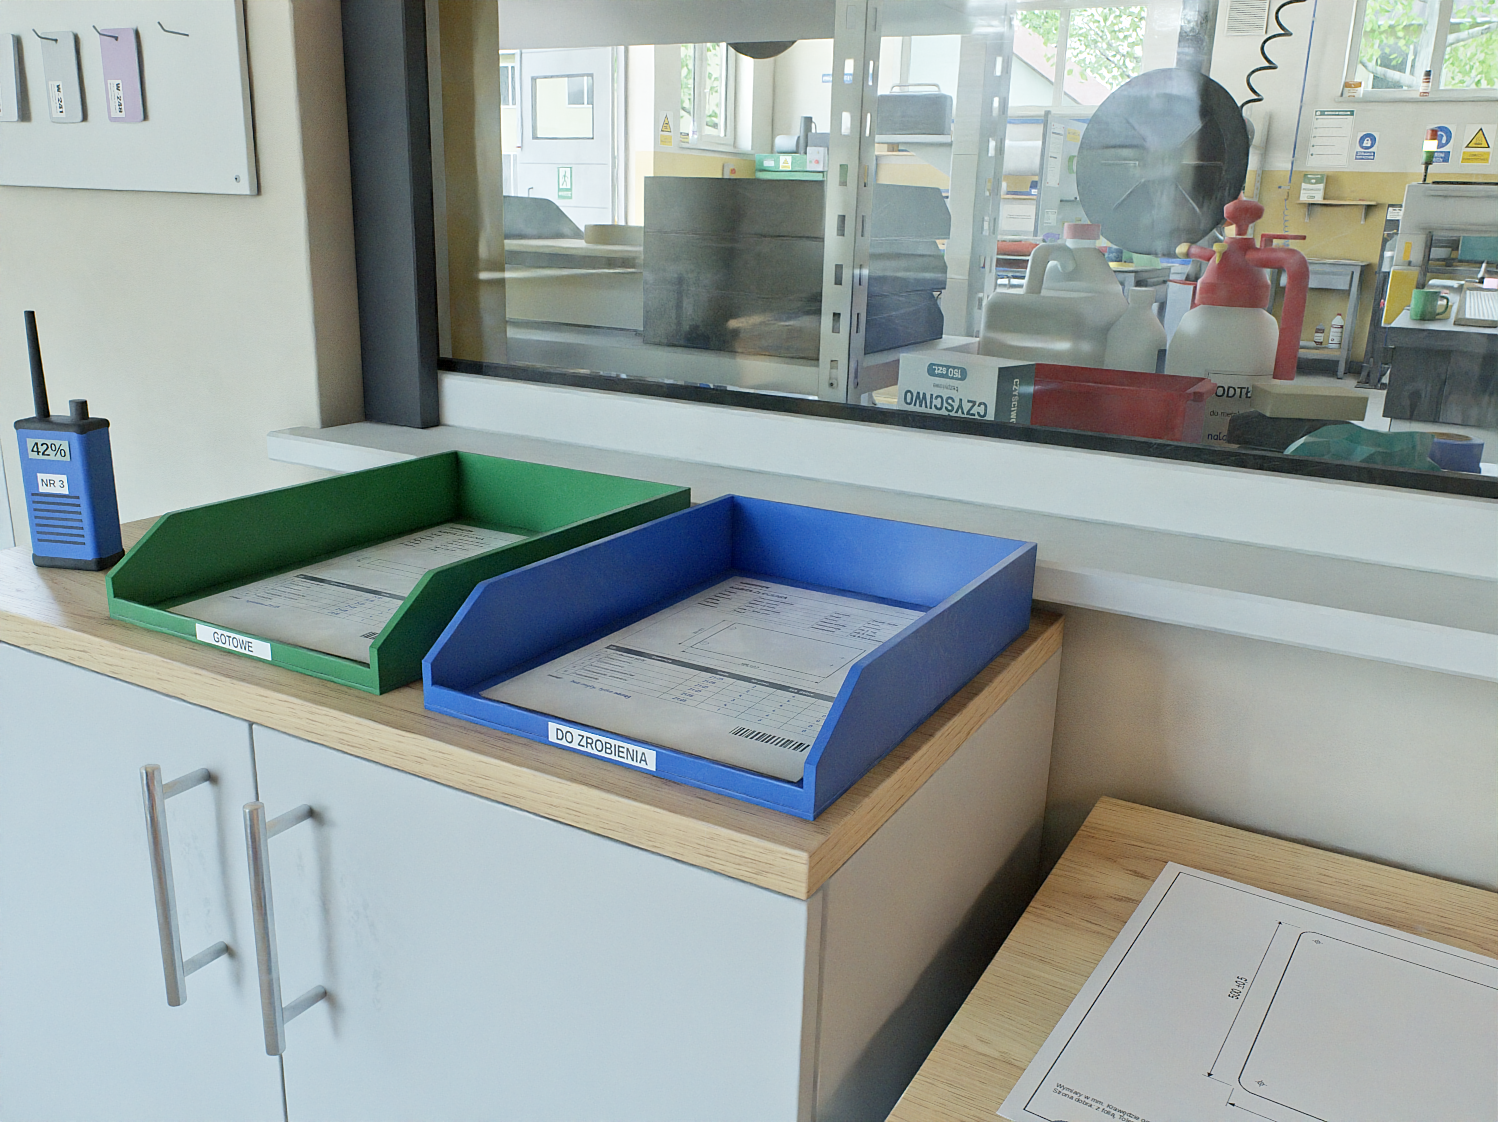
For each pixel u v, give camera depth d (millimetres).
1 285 1494
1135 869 831
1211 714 901
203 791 809
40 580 932
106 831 877
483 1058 733
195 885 839
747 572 999
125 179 1320
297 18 1180
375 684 740
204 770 798
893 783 662
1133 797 945
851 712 627
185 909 851
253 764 779
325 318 1268
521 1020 709
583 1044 689
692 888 623
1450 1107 616
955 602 742
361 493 1031
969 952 853
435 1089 763
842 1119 680
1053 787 975
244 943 826
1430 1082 634
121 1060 942
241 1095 872
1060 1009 683
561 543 872
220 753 790
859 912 649
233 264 1290
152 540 869
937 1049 647
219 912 832
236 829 801
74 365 1461
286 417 1305
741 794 625
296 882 783
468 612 734
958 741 751
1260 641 872
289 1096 843
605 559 849
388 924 748
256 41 1202
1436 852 848
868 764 660
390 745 701
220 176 1249
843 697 622
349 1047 796
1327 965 730
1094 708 943
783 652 819
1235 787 905
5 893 970
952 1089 618
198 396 1366
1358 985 712
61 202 1403
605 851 646
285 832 776
